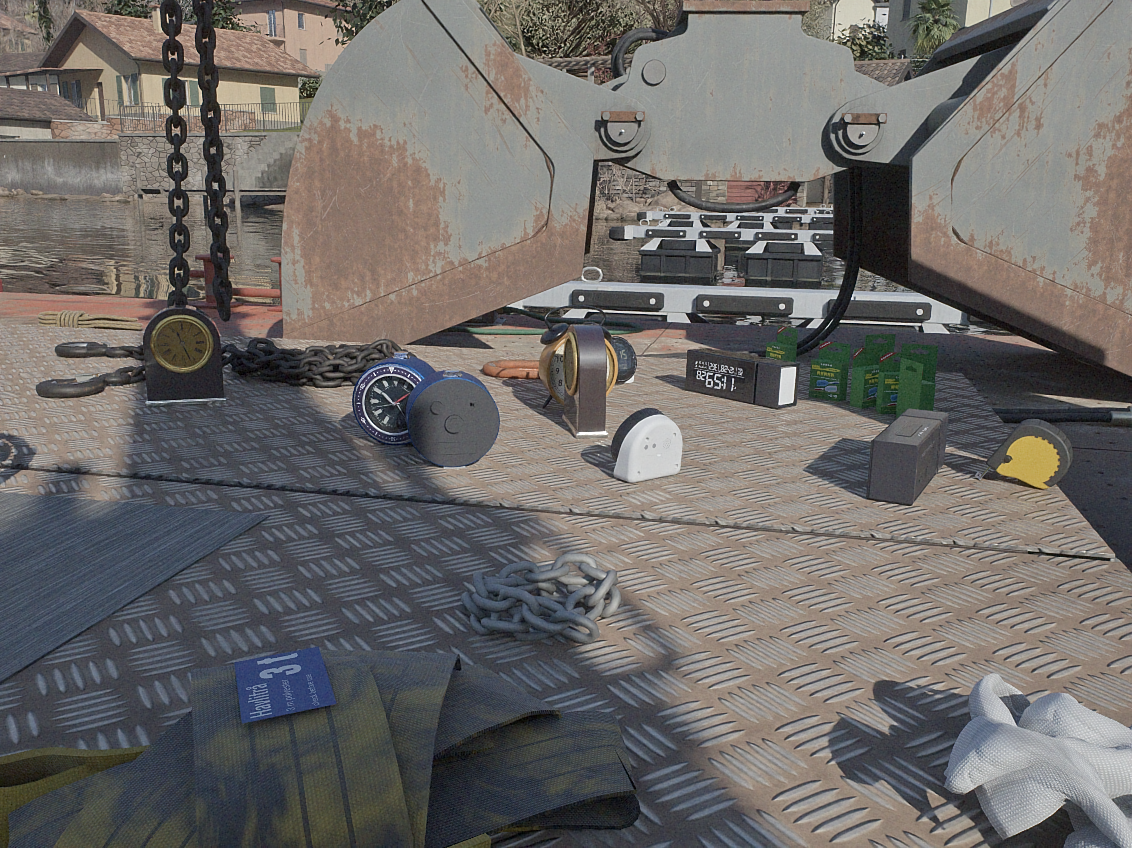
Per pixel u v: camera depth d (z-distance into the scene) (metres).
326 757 0.491
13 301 3.847
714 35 2.369
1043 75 2.122
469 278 2.261
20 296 4.007
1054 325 2.227
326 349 1.783
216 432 1.408
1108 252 2.197
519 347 2.991
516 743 0.600
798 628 0.815
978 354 2.981
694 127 2.417
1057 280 2.214
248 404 1.583
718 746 0.643
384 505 1.105
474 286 2.264
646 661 0.755
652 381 1.814
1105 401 2.353
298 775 0.480
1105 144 2.148
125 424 1.446
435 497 1.138
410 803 0.490
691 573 0.926
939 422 1.224
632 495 1.153
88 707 0.681
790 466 1.281
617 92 2.407
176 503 1.103
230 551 0.964
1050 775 0.505
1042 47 2.102
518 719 0.655
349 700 0.526
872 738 0.656
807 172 2.428
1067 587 0.909
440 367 1.919
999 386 2.510
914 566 0.952
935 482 1.222
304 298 2.297
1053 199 2.177
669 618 0.830
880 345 1.781
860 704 0.699
